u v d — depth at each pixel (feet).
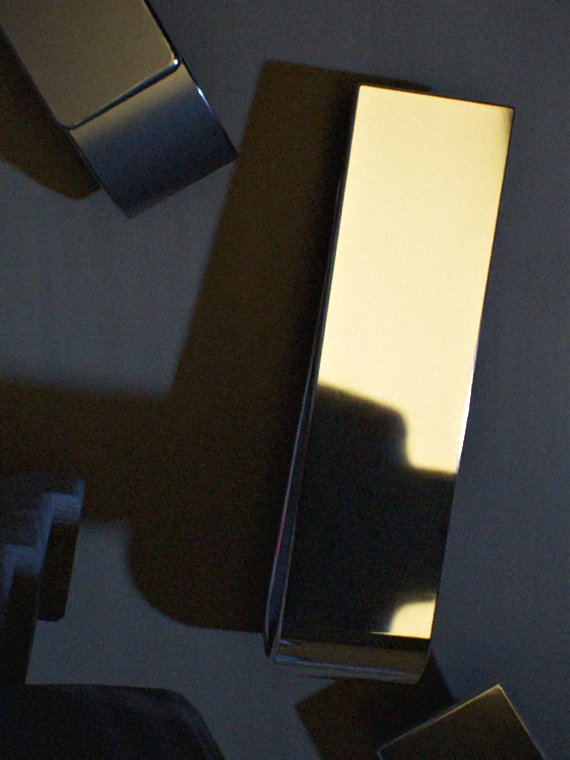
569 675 0.457
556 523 0.441
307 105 0.398
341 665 0.403
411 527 0.394
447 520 0.395
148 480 0.425
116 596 0.435
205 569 0.435
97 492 0.425
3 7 0.337
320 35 0.393
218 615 0.440
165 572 0.434
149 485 0.426
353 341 0.384
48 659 0.439
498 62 0.399
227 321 0.413
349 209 0.379
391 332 0.385
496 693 0.429
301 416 0.407
